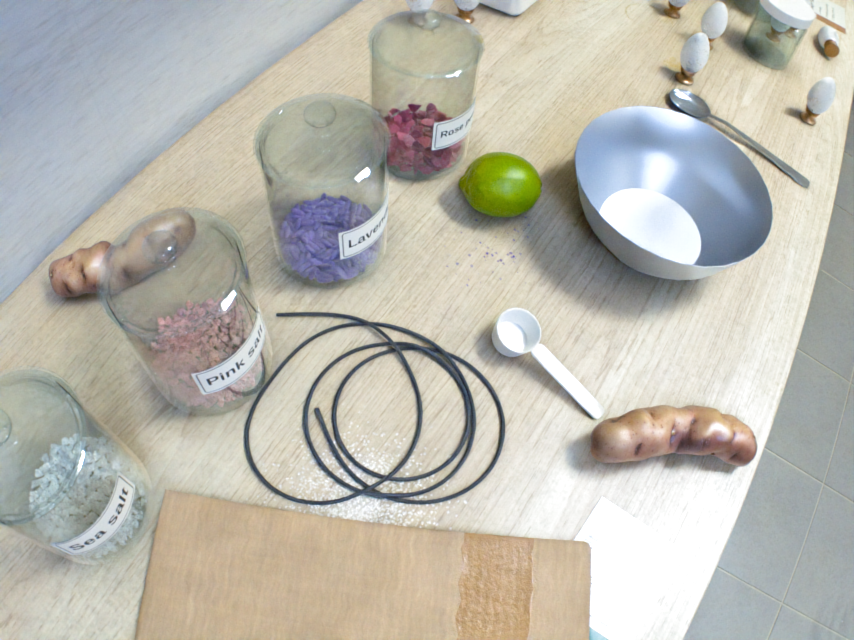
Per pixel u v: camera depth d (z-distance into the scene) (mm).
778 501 1358
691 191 580
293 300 508
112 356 470
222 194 560
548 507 435
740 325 527
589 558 412
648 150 581
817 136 680
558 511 434
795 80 738
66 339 473
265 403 461
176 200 554
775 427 1459
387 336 490
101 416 443
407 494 429
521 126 633
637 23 760
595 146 556
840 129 695
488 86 662
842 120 706
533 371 490
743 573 1265
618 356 502
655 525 432
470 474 445
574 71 690
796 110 702
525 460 453
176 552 394
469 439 458
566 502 438
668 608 400
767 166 638
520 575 404
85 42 444
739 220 540
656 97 679
